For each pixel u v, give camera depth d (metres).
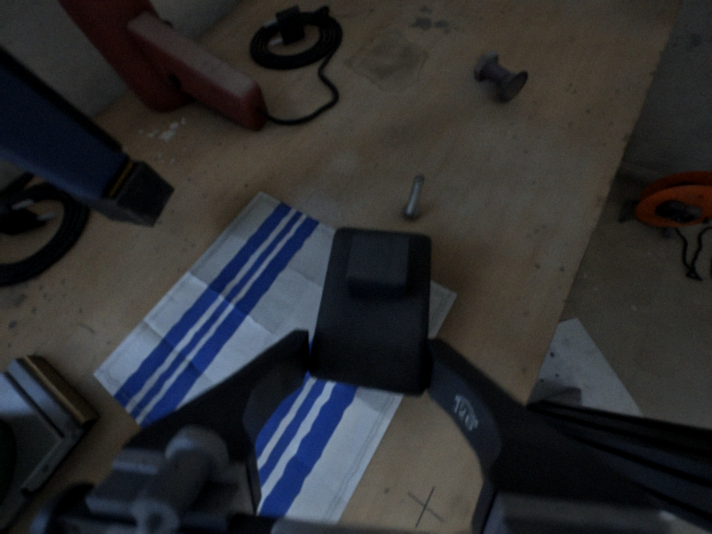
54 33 0.277
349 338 0.141
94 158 0.149
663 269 0.944
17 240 0.258
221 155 0.274
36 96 0.122
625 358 0.849
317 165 0.254
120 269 0.231
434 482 0.149
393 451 0.157
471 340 0.177
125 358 0.197
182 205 0.253
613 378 0.433
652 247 0.979
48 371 0.195
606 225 1.033
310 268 0.210
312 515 0.149
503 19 0.314
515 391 0.162
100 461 0.172
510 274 0.191
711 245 0.959
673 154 0.956
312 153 0.261
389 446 0.158
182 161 0.277
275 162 0.262
